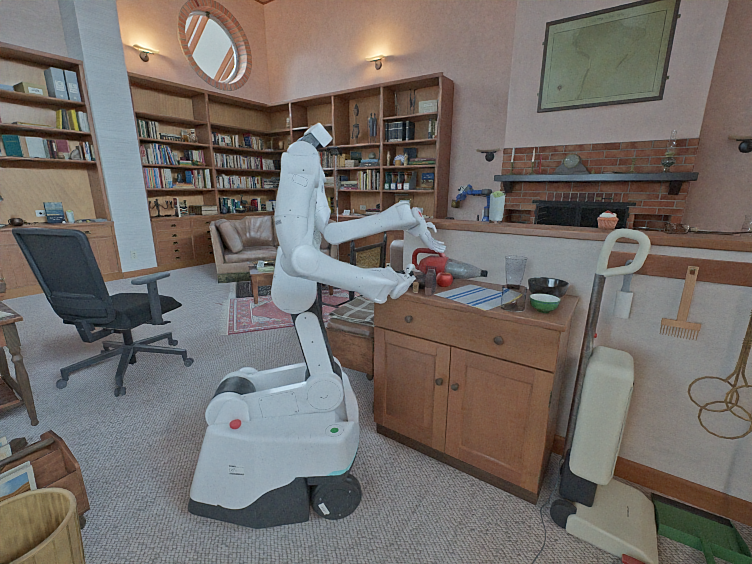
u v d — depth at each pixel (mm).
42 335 2978
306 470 1240
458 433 1514
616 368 1154
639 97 3320
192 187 5470
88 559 1197
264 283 3793
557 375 1347
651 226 3711
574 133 3671
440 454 1622
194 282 4649
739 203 3522
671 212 3364
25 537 1073
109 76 4364
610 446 1200
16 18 3966
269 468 1233
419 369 1561
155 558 1202
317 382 1347
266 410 1342
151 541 1259
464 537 1281
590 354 1257
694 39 3050
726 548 1199
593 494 1292
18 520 1058
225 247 5039
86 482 1507
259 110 6624
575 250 1482
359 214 5808
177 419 1918
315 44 5947
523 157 3981
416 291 1520
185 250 5441
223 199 6110
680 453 1421
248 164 6217
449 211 5229
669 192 3313
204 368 2457
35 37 4109
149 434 1801
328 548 1239
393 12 5088
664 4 3101
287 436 1237
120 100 4491
